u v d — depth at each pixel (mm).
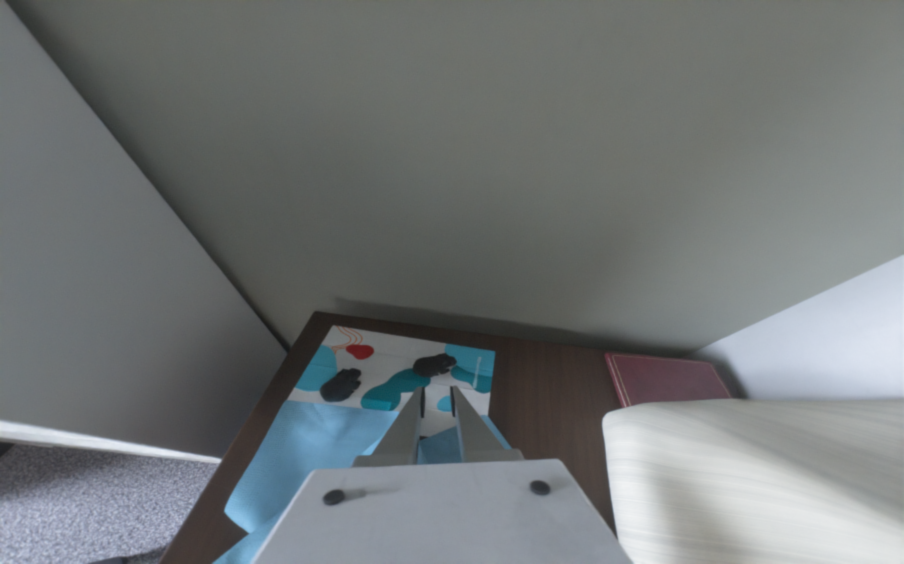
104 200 217
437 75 175
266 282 378
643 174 215
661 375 338
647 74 166
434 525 80
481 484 96
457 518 82
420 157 219
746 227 245
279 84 187
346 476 102
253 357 447
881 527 174
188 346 322
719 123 183
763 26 146
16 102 166
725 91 170
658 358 354
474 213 258
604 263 296
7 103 163
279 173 241
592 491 255
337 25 160
